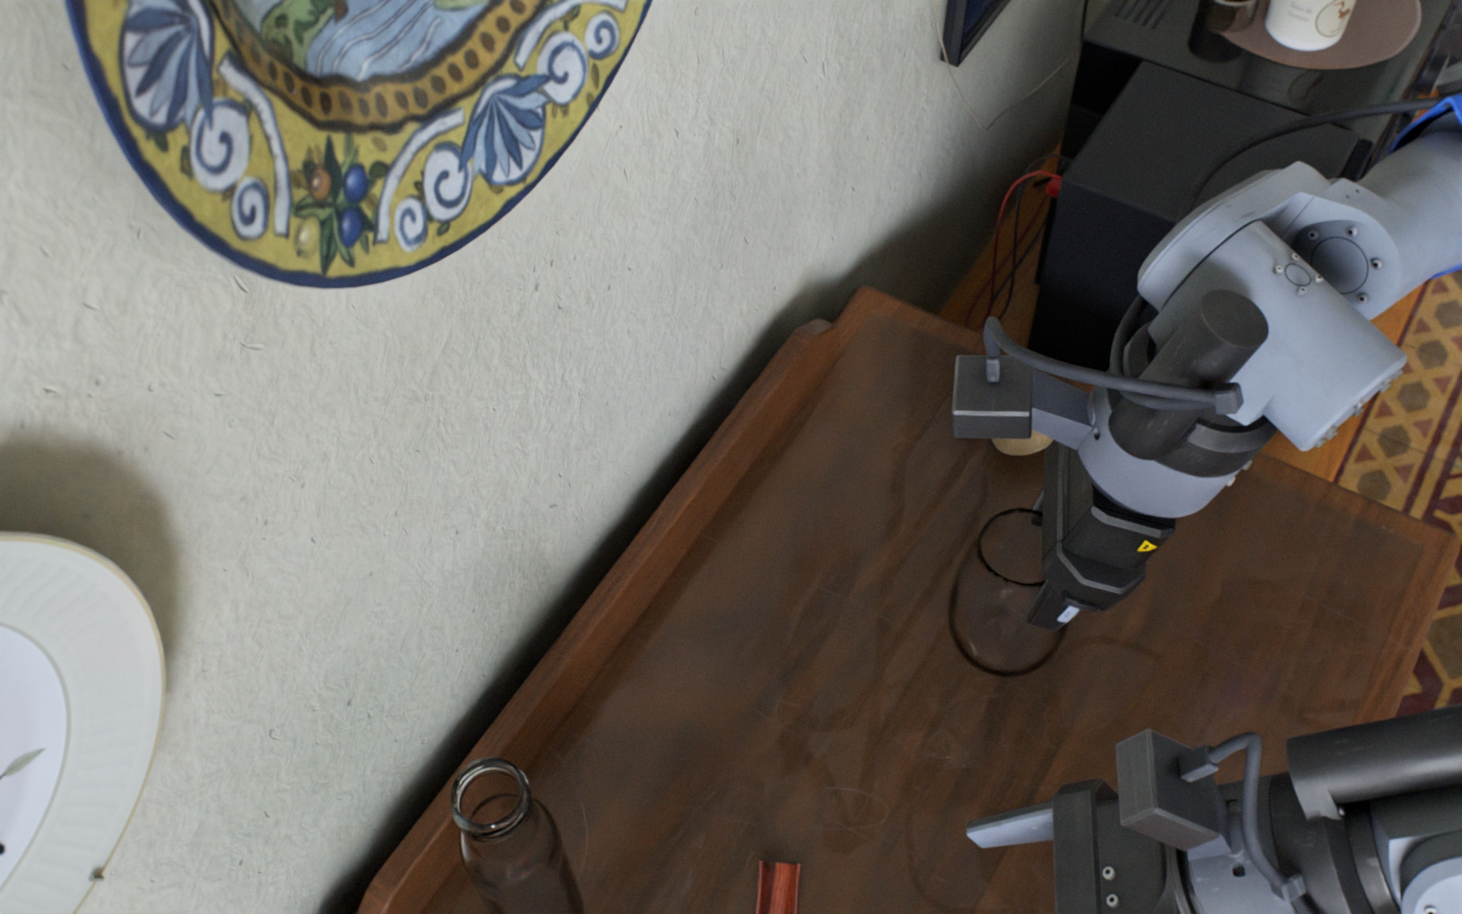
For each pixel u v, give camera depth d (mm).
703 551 1061
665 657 1012
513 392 825
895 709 984
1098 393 788
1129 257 1175
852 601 1033
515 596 941
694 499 1025
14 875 590
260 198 520
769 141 988
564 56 657
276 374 634
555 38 649
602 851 932
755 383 1079
